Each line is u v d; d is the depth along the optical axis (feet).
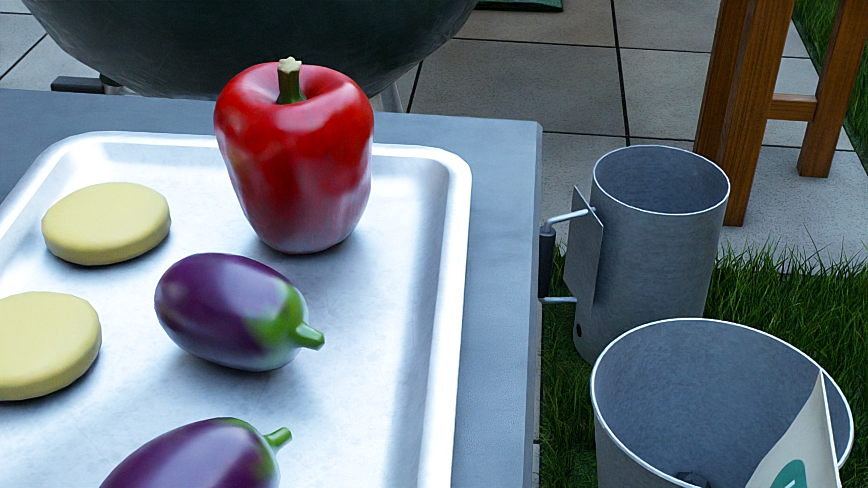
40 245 1.757
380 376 1.504
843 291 5.431
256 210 1.664
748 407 4.165
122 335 1.571
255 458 1.189
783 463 2.700
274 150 1.569
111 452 1.371
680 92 7.585
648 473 3.456
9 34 8.278
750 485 2.829
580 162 6.711
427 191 1.910
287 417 1.431
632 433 4.269
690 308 4.779
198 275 1.436
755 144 5.783
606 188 4.972
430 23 3.070
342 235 1.740
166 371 1.505
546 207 6.253
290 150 1.568
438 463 1.289
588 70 7.879
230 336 1.405
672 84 7.694
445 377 1.421
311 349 1.438
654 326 4.062
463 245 1.687
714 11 8.910
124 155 1.961
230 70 2.910
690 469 4.411
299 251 1.715
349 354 1.543
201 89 2.992
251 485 1.174
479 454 1.382
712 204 4.850
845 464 4.403
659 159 4.953
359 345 1.560
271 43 2.824
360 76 3.076
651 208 5.117
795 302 5.215
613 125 7.144
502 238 1.809
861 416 4.576
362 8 2.809
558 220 4.641
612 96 7.516
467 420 1.435
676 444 4.362
